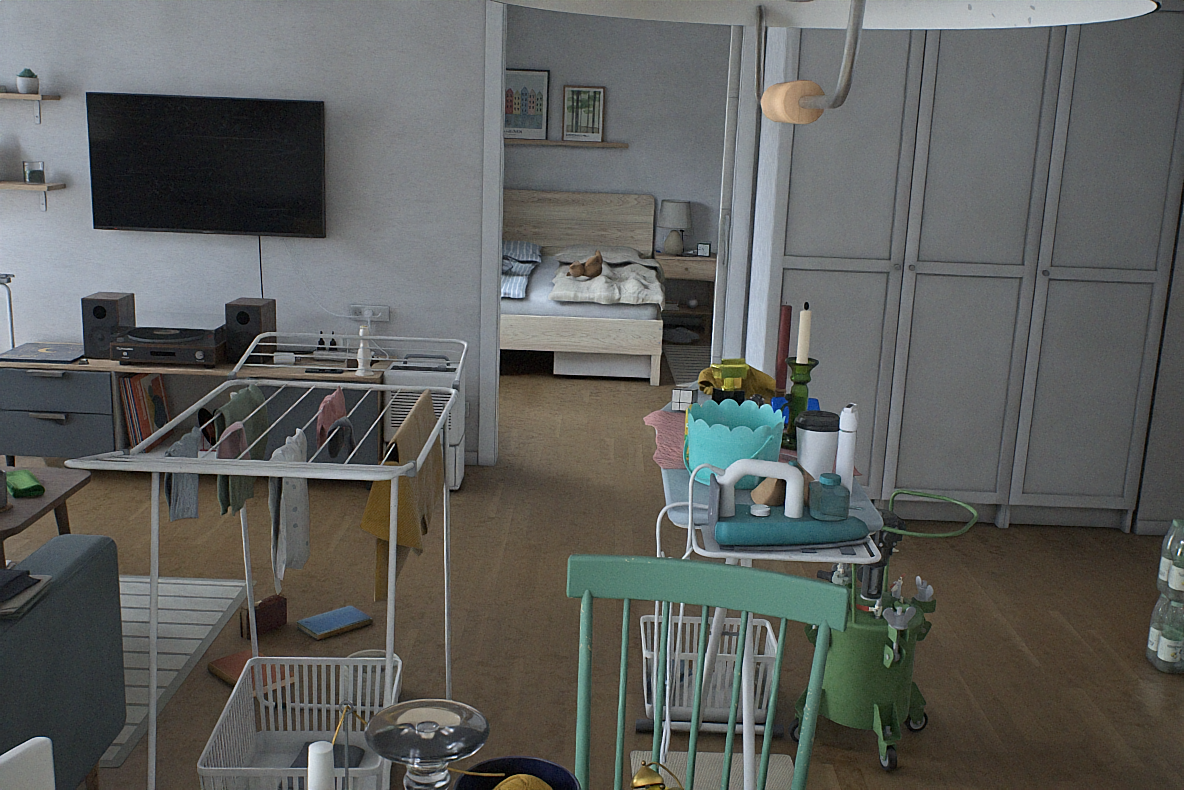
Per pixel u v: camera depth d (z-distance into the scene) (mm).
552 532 4548
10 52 4978
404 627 3681
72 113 5032
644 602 3939
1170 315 4599
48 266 5179
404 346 5242
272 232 5063
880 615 2978
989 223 4519
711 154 8754
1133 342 4615
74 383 4810
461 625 3711
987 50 4378
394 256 5154
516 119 8666
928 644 3709
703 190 8813
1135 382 4651
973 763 3032
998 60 4385
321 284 5184
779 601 1838
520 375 7147
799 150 4465
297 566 2422
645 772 1341
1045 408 4678
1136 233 4522
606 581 1883
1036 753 3093
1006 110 4425
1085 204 4499
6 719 2198
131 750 2935
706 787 2868
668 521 4721
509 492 4995
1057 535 4739
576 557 1875
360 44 4957
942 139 4451
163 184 5023
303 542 2468
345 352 5076
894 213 4511
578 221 8830
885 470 4728
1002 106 4422
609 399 6648
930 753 3072
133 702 3157
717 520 1981
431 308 5203
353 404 4818
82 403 4829
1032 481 4745
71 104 5024
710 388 2987
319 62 4975
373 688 3161
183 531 4407
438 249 5145
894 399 4663
